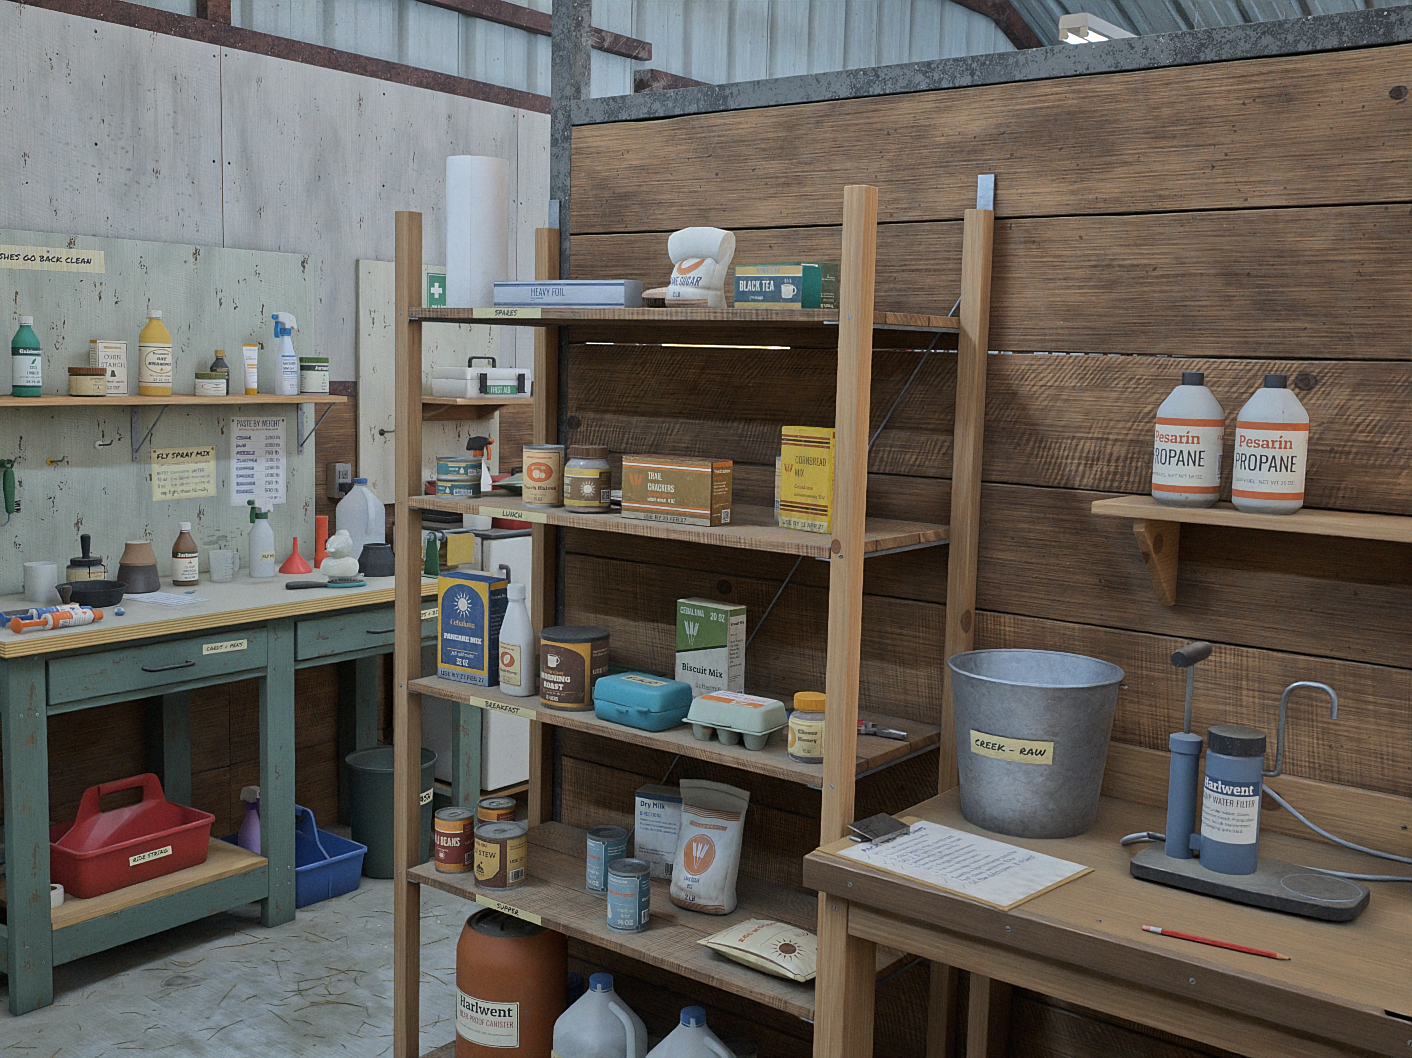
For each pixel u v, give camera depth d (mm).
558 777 3230
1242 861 1997
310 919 4099
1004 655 2400
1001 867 2068
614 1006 2743
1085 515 2440
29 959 3486
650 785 2940
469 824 2906
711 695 2509
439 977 3743
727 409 2873
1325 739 2234
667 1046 2635
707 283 2440
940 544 2610
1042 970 1921
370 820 4388
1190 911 1932
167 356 4076
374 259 4831
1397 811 2157
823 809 2295
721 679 2692
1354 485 2180
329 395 4519
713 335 2881
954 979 2638
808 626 2795
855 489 2219
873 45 7199
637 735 2520
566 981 2935
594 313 2505
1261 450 2107
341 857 4245
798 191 2734
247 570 4464
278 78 4482
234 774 4585
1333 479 2198
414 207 4944
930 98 2555
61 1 3933
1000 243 2496
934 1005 2640
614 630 3096
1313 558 2224
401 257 2788
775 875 2889
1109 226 2377
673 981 3071
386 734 5060
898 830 2185
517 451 5437
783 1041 2907
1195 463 2174
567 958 2939
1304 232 2196
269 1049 3343
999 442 2524
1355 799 2191
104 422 4115
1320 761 2241
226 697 4535
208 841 3951
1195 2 7882
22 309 3904
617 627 3090
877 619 2701
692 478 2475
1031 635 2516
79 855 3638
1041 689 2150
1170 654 2370
